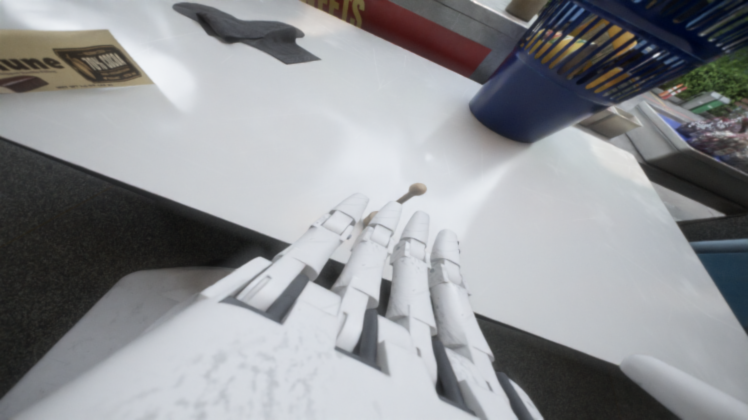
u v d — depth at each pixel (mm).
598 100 293
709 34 203
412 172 274
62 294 586
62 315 565
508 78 335
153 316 361
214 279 456
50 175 735
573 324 215
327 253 54
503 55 542
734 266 517
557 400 800
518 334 902
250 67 299
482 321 888
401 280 61
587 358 931
